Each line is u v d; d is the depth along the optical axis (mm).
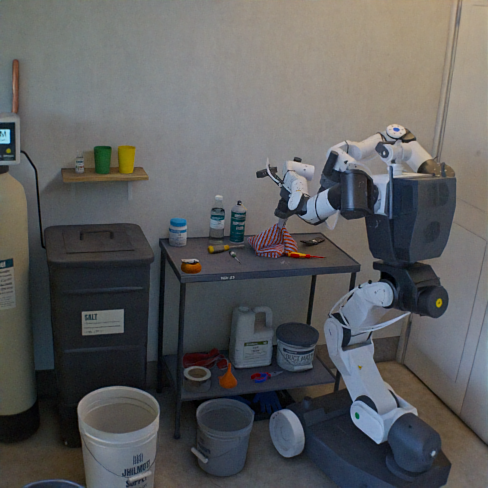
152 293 2957
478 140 2843
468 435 2926
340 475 2477
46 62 2466
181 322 2582
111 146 2668
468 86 2885
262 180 2941
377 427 2450
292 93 2843
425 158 2497
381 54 2914
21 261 2422
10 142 2208
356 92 2940
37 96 2500
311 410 2686
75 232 2598
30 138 2547
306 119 2907
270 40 2728
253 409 2979
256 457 2696
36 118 2528
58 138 2585
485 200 2820
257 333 2944
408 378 3391
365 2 2802
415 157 2519
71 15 2435
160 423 2865
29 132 2538
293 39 2759
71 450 2621
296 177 2591
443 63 3034
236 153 2857
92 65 2529
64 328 2433
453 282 3068
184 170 2807
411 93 3033
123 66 2571
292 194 2482
